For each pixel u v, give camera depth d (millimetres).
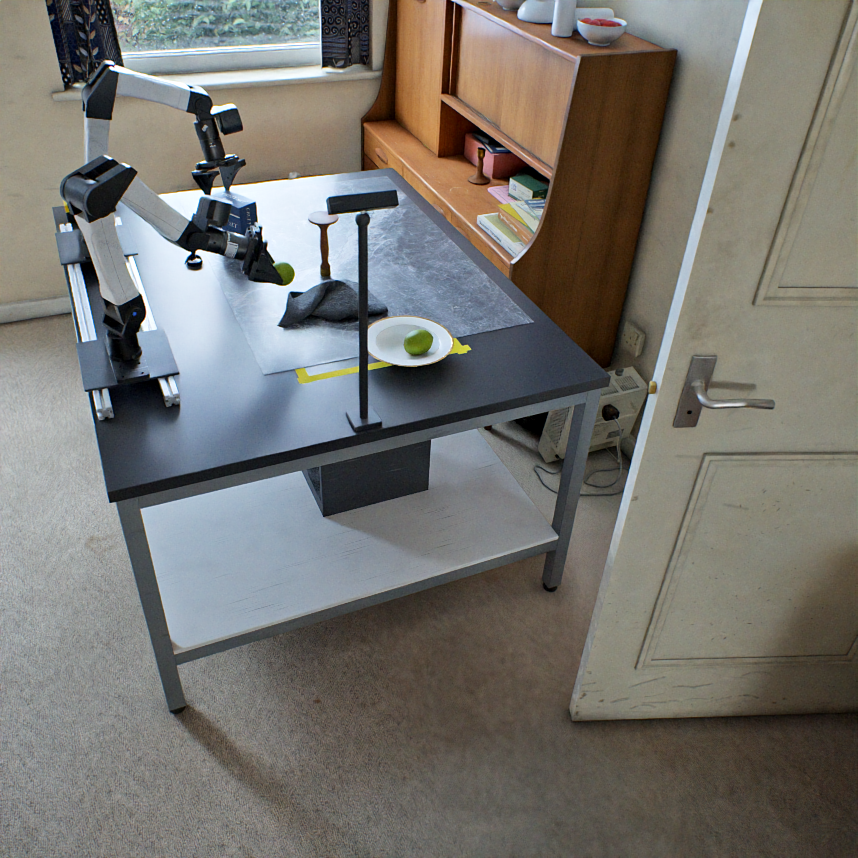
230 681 2094
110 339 1772
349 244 2402
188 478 1598
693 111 2234
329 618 2036
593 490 2724
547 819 1847
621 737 2015
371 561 2124
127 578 2346
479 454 2482
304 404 1782
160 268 2242
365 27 3286
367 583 2065
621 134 2299
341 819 1828
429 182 2912
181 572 2068
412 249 2394
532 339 2032
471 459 2462
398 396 1820
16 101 2949
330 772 1913
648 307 2599
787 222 1234
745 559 1705
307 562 2112
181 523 2203
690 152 2278
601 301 2641
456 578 2150
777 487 1583
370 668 2142
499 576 2410
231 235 1875
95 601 2277
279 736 1979
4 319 3373
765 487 1581
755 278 1298
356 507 2271
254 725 2000
